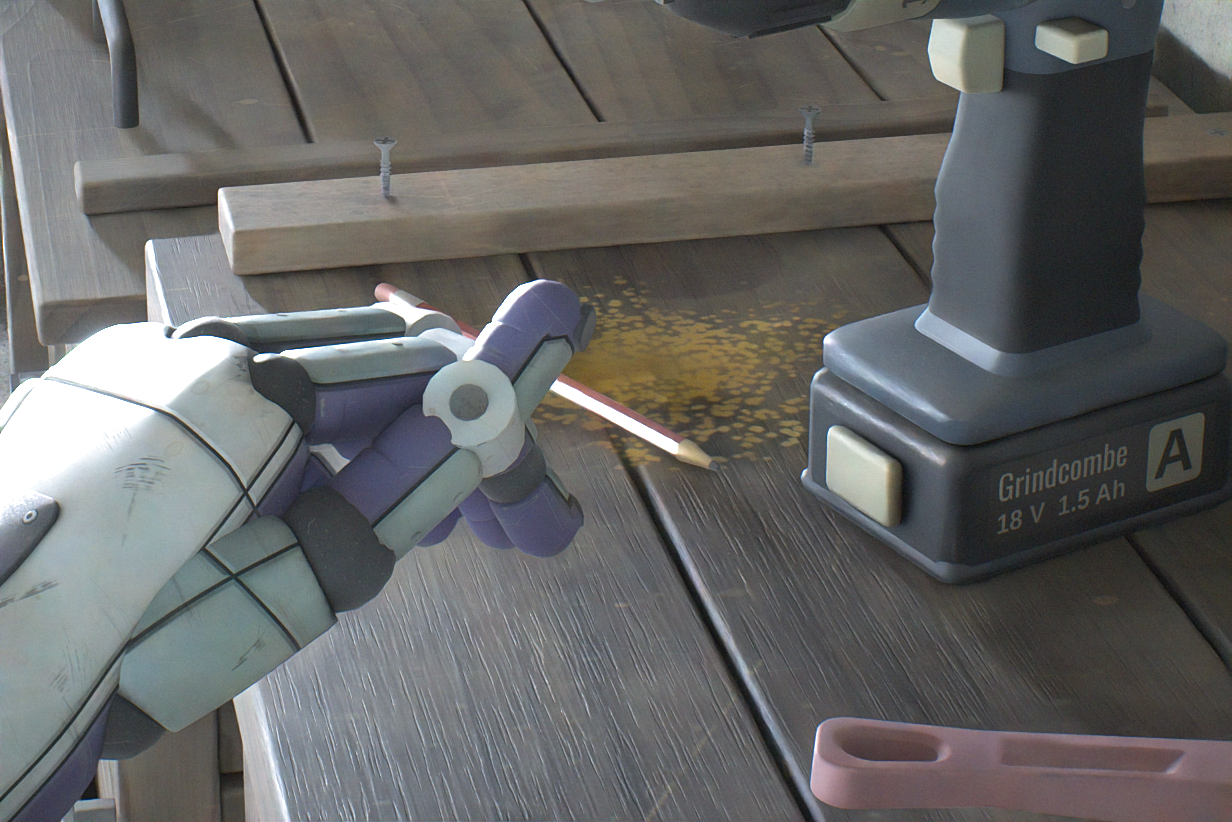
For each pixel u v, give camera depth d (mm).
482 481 621
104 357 603
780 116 1498
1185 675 917
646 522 1004
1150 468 982
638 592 964
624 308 1153
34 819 557
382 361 594
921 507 961
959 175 970
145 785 1448
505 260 1194
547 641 938
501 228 1193
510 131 1486
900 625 944
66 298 1359
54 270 1386
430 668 925
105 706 561
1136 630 940
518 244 1196
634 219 1200
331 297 1166
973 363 973
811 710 902
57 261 1395
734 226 1208
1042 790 807
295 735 894
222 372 580
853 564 978
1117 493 979
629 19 1675
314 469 654
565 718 900
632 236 1202
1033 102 946
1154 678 916
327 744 889
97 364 602
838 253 1196
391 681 919
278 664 575
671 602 958
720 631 945
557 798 863
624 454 1056
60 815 566
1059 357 970
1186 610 957
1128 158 965
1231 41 1586
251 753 926
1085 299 971
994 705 903
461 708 905
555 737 891
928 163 1228
